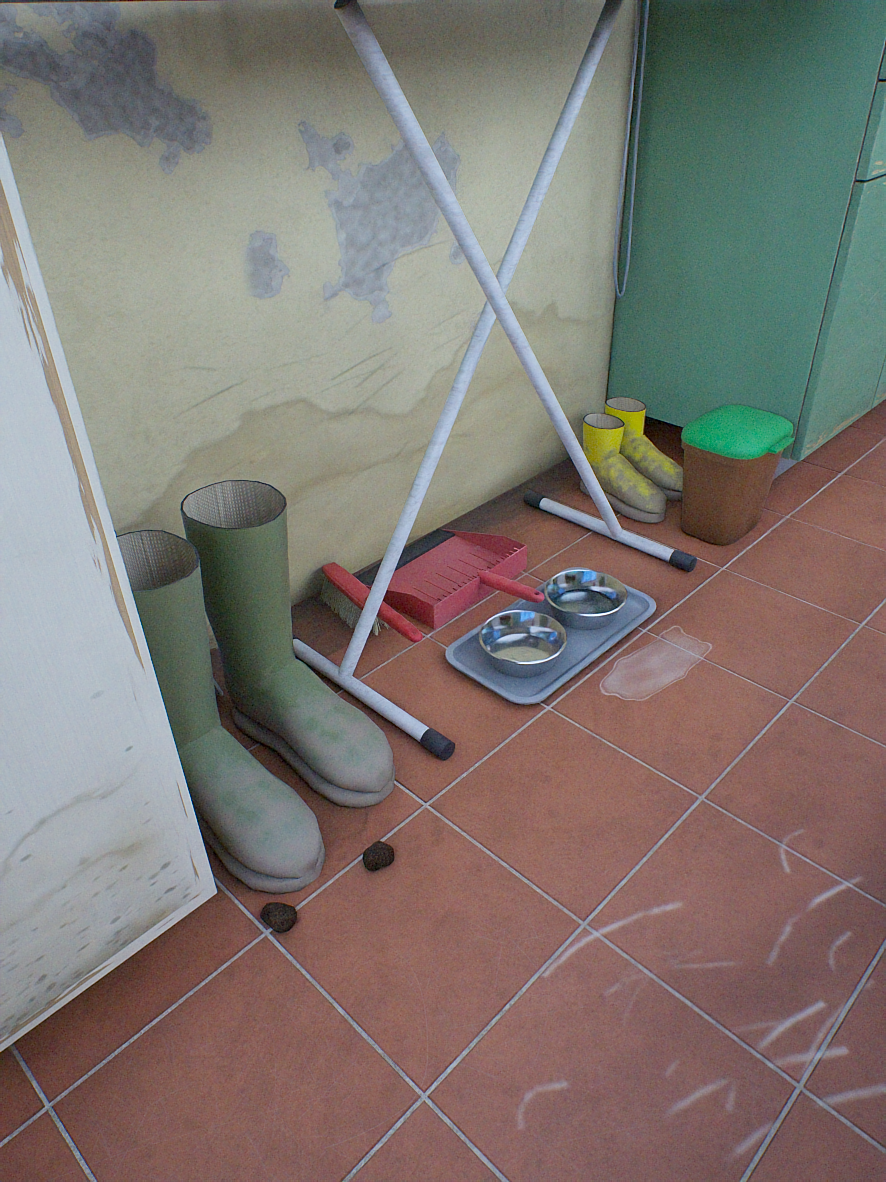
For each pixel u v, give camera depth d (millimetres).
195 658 946
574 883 984
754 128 1454
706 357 1699
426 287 1392
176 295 1086
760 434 1474
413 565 1542
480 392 1594
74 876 739
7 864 684
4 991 733
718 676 1279
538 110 1420
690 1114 778
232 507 1076
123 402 1090
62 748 679
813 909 949
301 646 1320
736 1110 780
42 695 647
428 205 1328
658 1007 861
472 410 1597
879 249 1528
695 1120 774
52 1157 760
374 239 1278
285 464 1322
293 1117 783
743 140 1474
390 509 1539
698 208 1581
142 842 782
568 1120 776
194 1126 779
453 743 1146
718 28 1426
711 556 1553
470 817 1067
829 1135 761
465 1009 864
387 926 944
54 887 728
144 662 704
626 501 1661
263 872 962
